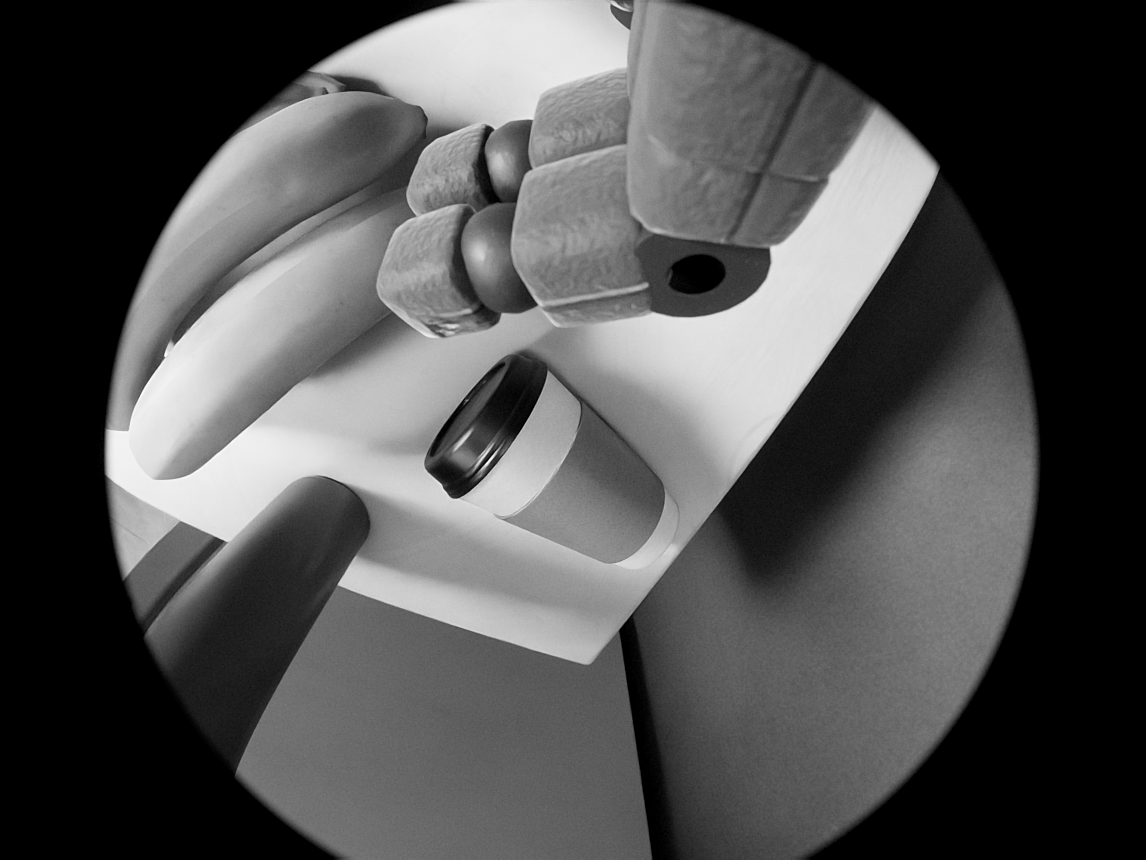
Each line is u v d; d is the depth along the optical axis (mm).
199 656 112
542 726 473
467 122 143
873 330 466
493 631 270
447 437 166
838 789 291
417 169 60
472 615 262
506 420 136
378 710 402
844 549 398
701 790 425
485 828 351
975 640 247
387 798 335
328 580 179
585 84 51
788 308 179
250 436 200
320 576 173
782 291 175
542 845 357
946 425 339
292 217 106
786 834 308
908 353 406
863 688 318
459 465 140
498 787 391
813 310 179
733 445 210
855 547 387
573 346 185
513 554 240
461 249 51
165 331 108
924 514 331
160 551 404
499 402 137
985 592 255
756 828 339
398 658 462
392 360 185
